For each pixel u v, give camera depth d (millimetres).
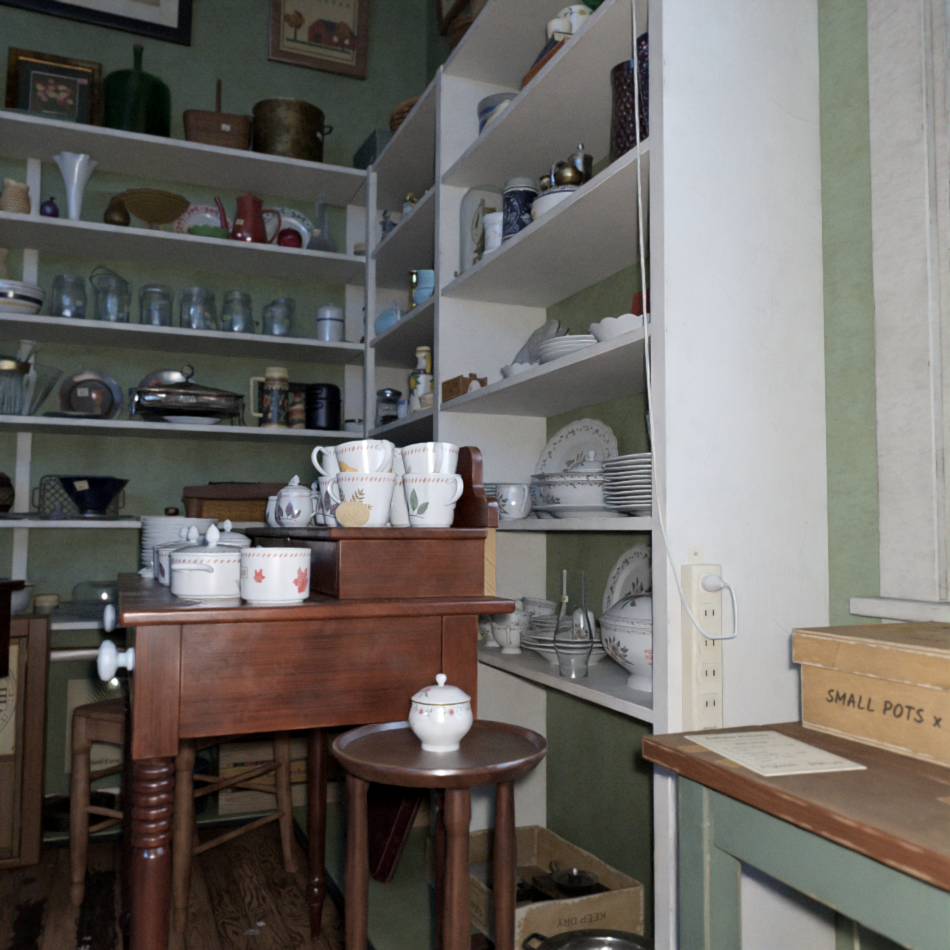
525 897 1909
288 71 3030
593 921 1697
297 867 2164
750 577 1282
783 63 1359
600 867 1895
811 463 1337
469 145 2197
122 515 2754
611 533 1928
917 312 1179
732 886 876
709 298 1282
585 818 1999
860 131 1305
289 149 2746
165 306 2836
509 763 870
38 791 2197
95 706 1999
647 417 1477
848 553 1304
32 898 1991
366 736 1006
